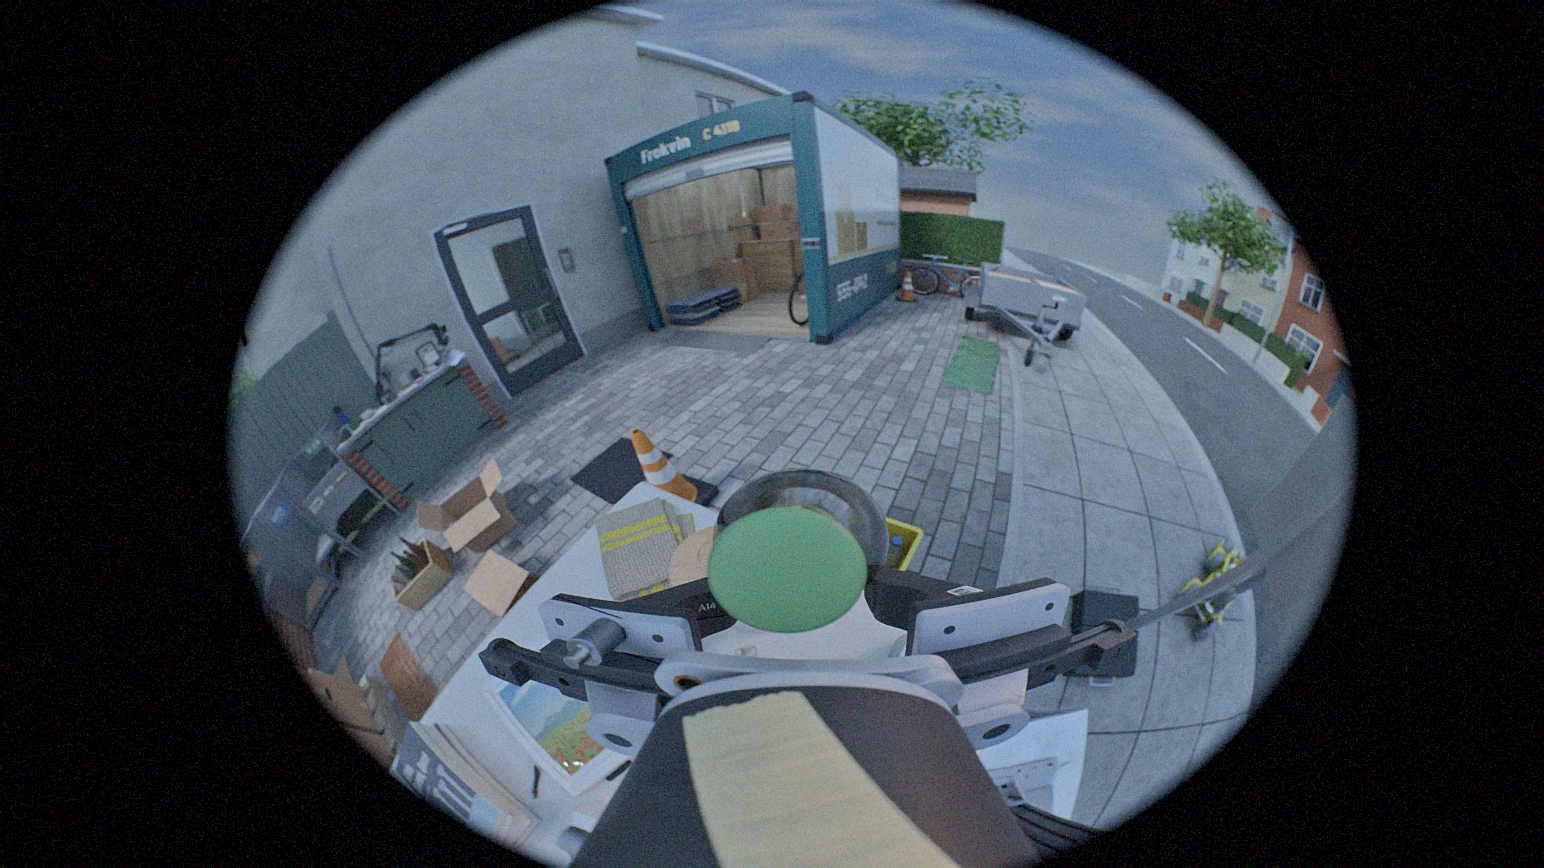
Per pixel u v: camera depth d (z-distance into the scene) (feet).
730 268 11.984
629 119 5.956
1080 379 6.924
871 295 11.111
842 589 0.177
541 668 0.175
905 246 13.105
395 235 2.814
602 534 1.516
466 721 0.562
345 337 2.894
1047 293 6.894
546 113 3.540
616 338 11.426
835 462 5.207
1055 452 4.902
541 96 2.767
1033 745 0.892
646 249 9.492
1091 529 3.569
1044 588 0.210
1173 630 1.892
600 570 1.416
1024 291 7.234
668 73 6.055
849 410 6.300
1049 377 7.018
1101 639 0.164
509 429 6.984
